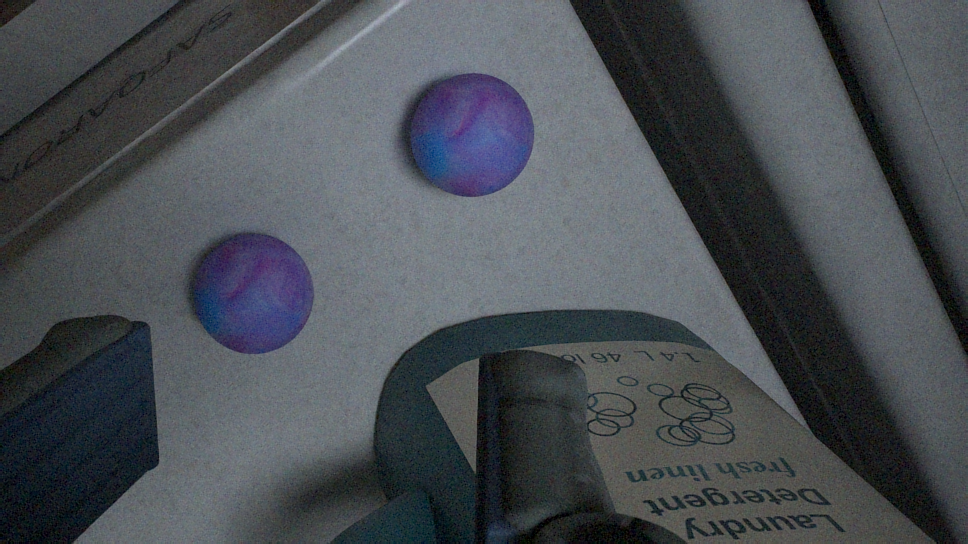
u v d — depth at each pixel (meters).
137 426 0.150
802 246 0.396
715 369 0.341
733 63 0.351
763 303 0.496
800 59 0.351
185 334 0.344
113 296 0.334
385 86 0.325
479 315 0.365
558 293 0.368
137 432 0.150
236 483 0.371
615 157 0.351
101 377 0.140
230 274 0.307
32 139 0.430
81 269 0.328
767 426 0.309
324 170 0.331
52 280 0.327
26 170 0.400
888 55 0.351
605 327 0.357
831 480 0.287
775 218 0.400
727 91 0.362
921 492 0.471
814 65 0.354
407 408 0.343
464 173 0.304
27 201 0.368
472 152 0.301
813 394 0.525
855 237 0.384
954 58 0.355
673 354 0.344
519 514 0.102
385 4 0.316
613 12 0.416
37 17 0.444
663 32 0.377
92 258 0.327
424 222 0.346
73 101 0.438
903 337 0.407
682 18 0.352
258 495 0.375
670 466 0.284
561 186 0.351
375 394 0.369
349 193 0.336
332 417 0.369
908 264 0.395
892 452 0.469
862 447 0.509
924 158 0.371
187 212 0.328
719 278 0.382
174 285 0.336
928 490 0.461
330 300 0.350
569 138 0.345
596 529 0.098
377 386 0.368
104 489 0.143
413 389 0.346
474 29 0.323
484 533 0.103
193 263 0.335
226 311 0.307
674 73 0.395
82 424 0.137
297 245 0.340
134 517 0.368
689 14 0.347
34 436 0.127
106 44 0.454
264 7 0.377
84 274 0.329
